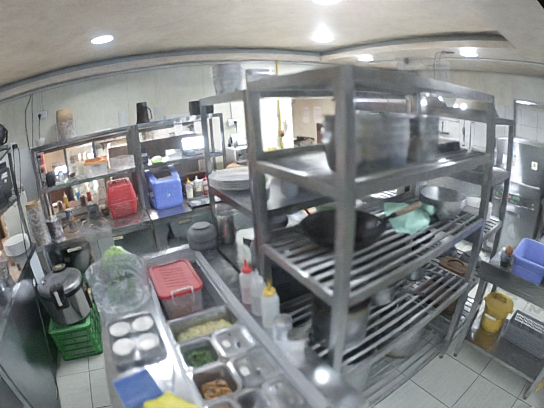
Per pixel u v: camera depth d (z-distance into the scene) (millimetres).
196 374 1028
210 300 1740
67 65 2316
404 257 1119
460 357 1707
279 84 938
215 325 1371
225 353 1125
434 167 984
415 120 1017
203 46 2908
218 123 3428
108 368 929
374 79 734
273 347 1085
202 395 1009
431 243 1205
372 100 4444
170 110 3122
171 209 2827
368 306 1191
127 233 2564
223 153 3112
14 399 915
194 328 1354
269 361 1074
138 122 2689
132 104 2901
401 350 1606
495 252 1765
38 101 2359
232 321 1401
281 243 1346
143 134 5325
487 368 1516
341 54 3278
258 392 936
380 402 1528
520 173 2316
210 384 1020
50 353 1655
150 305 1334
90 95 2644
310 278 1049
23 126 2343
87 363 1892
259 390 939
